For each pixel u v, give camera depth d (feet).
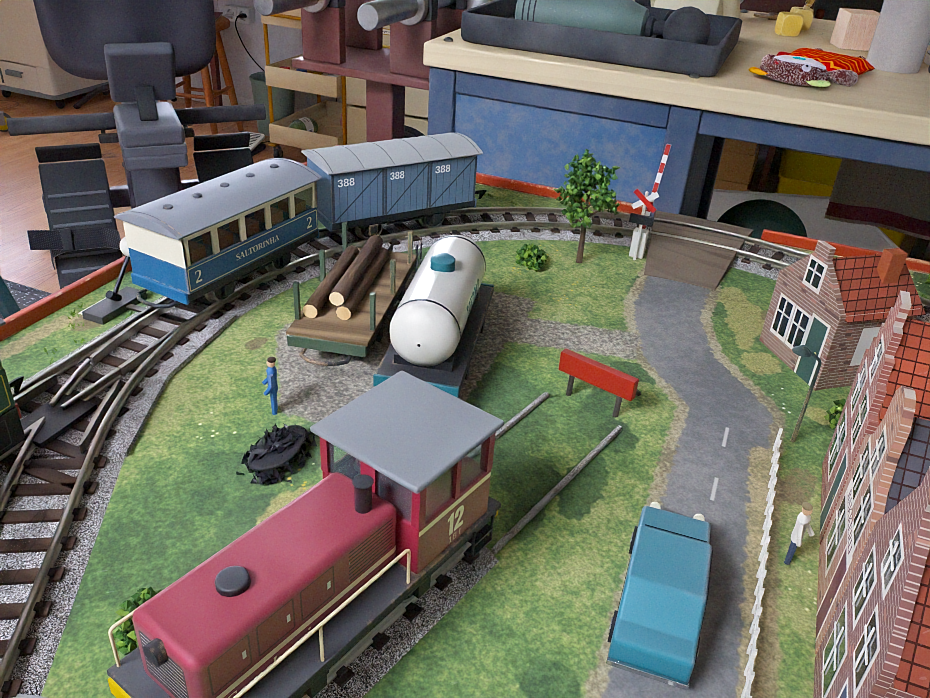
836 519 1.240
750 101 2.427
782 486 1.469
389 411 1.114
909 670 0.815
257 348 1.761
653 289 2.121
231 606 0.884
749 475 1.490
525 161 2.854
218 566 0.931
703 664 1.130
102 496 1.335
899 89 2.557
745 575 1.278
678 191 2.668
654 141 2.646
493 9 2.956
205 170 5.241
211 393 1.609
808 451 1.563
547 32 2.634
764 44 3.085
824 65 2.515
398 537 1.071
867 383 1.303
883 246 5.477
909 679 0.813
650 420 1.620
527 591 1.224
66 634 1.110
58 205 4.872
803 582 1.273
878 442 1.108
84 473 1.336
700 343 1.894
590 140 2.727
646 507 1.308
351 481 1.070
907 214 4.016
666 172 2.653
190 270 1.700
